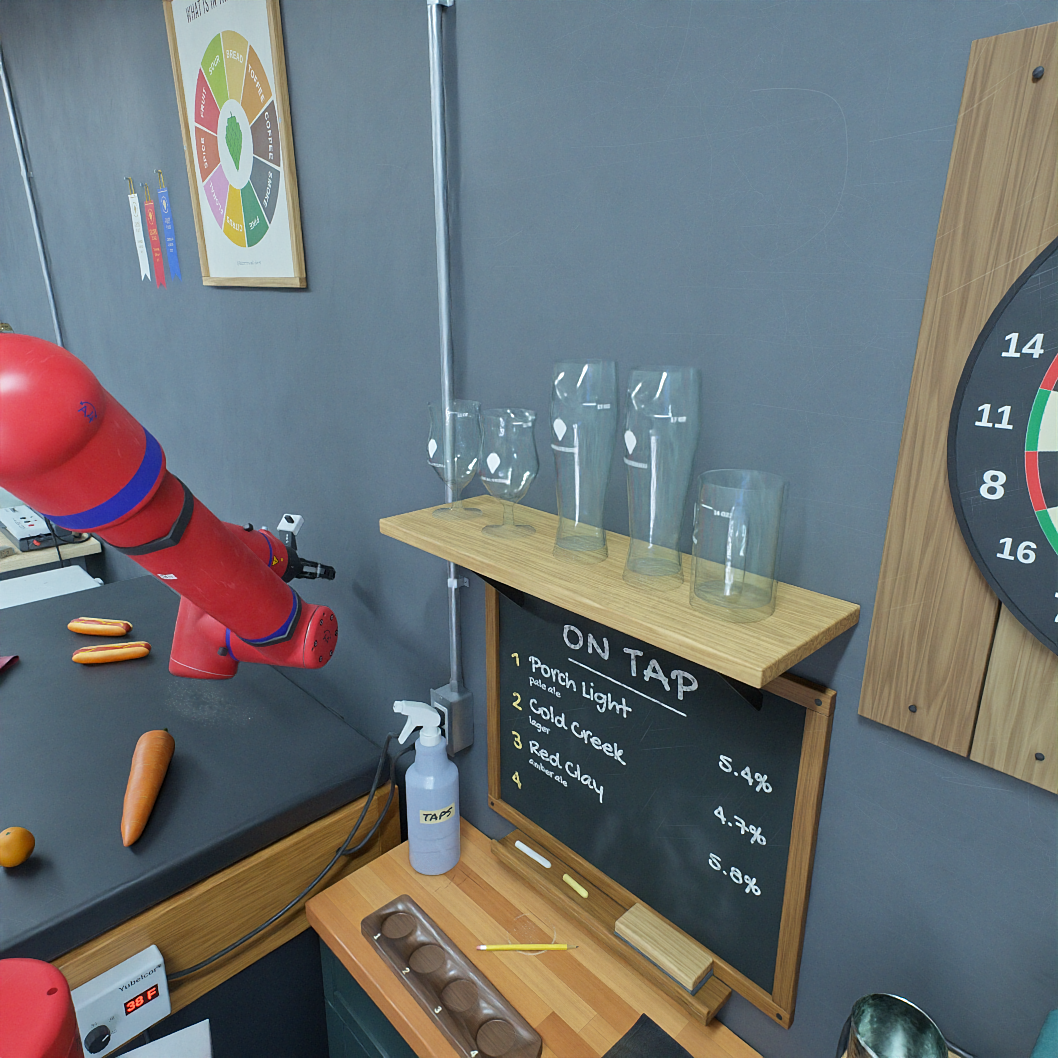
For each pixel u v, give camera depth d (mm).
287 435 1561
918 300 647
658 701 952
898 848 768
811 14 663
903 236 645
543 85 888
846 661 764
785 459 765
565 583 785
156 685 1551
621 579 797
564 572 816
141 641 1741
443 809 1200
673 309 823
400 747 1494
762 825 875
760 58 701
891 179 643
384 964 1079
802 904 849
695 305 802
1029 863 682
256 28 1297
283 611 1061
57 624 1828
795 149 695
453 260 1068
